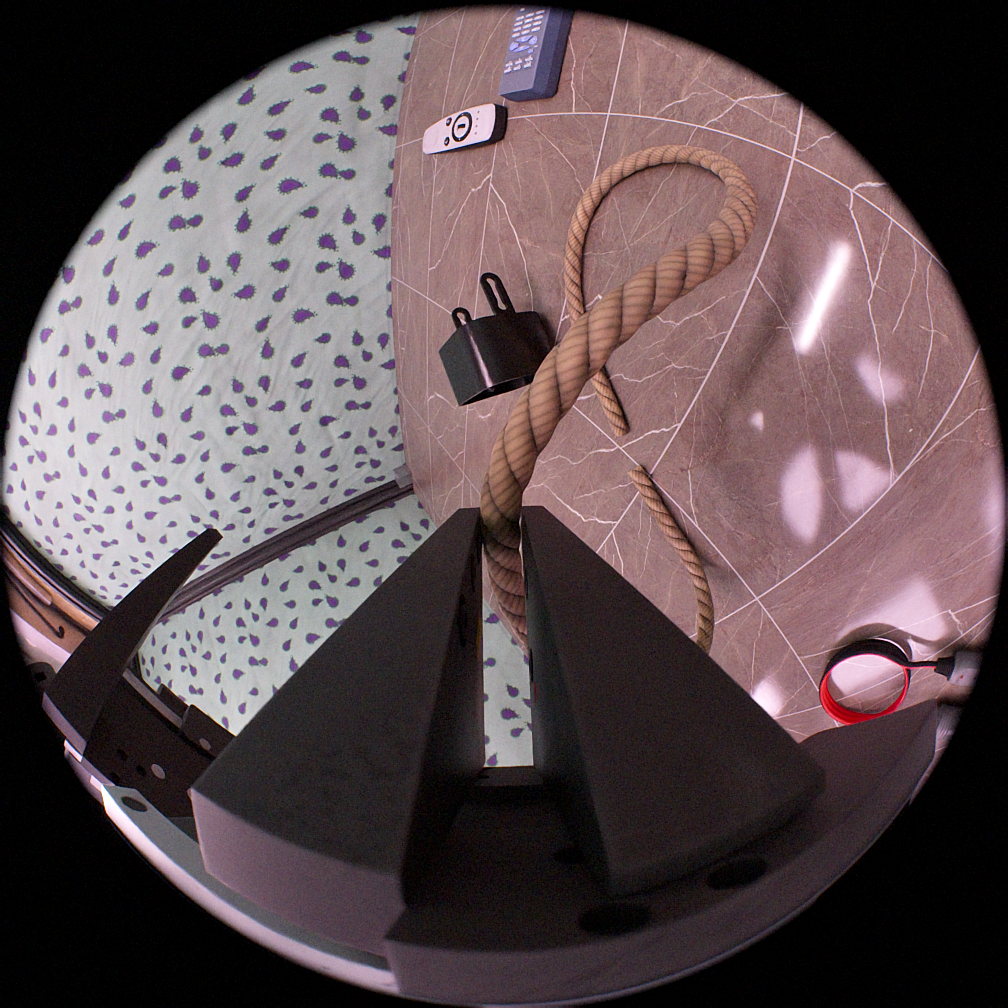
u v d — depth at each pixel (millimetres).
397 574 55
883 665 84
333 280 393
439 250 309
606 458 260
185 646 509
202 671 492
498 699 607
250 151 129
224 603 607
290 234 286
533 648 68
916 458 59
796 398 116
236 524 595
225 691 487
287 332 409
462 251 279
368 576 725
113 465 278
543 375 72
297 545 726
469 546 68
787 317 99
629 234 145
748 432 150
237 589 637
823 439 110
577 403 260
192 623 550
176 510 450
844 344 78
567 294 199
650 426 210
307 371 488
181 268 199
